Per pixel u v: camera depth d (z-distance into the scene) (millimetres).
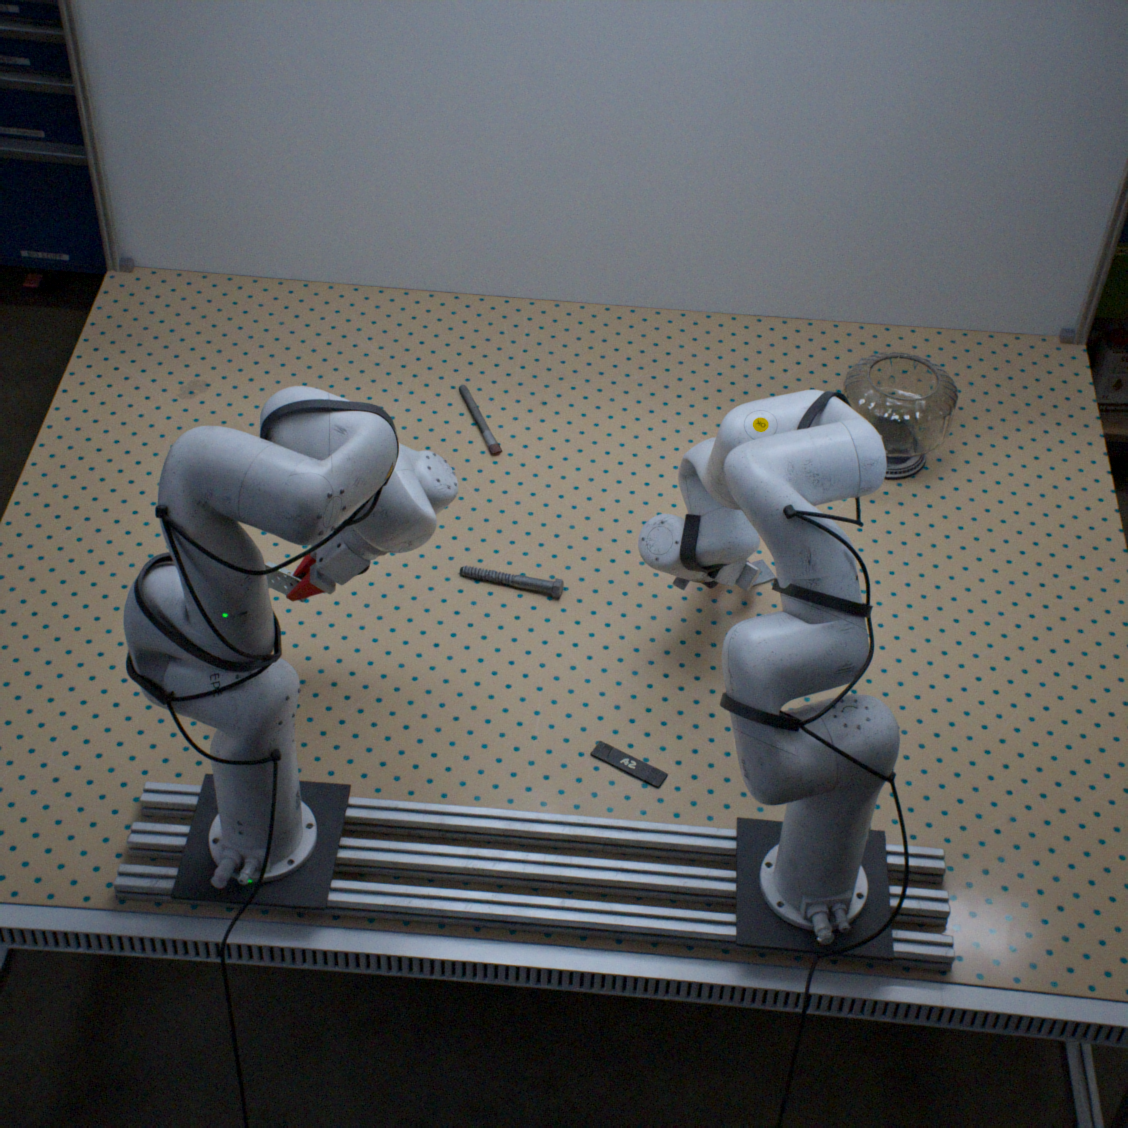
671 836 2234
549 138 2827
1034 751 2390
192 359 2897
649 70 2734
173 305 2992
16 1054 2815
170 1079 2791
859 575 2607
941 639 2525
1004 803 2329
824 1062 2845
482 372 2901
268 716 1976
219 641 1886
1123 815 2323
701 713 2414
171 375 2867
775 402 2084
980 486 2749
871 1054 2858
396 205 2935
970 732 2409
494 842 2256
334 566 2264
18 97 3703
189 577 1824
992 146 2781
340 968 2173
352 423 1863
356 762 2337
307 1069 2807
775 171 2837
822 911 2115
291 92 2809
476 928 2168
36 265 3991
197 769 2322
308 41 2748
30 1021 2854
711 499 2318
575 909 2159
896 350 2975
